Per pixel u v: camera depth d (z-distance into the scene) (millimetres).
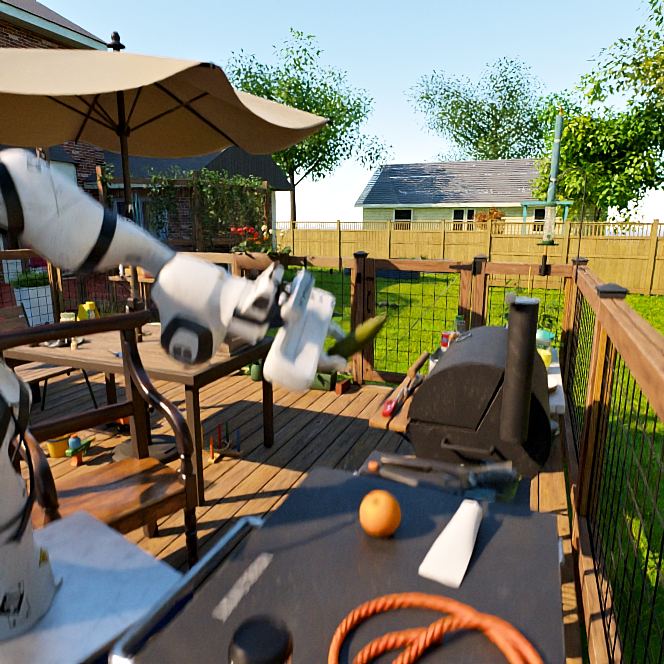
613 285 2082
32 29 11511
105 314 7468
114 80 2079
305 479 1025
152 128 3443
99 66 2331
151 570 916
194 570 768
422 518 892
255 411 3935
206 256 4933
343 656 608
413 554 795
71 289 10872
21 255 5358
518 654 600
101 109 3097
